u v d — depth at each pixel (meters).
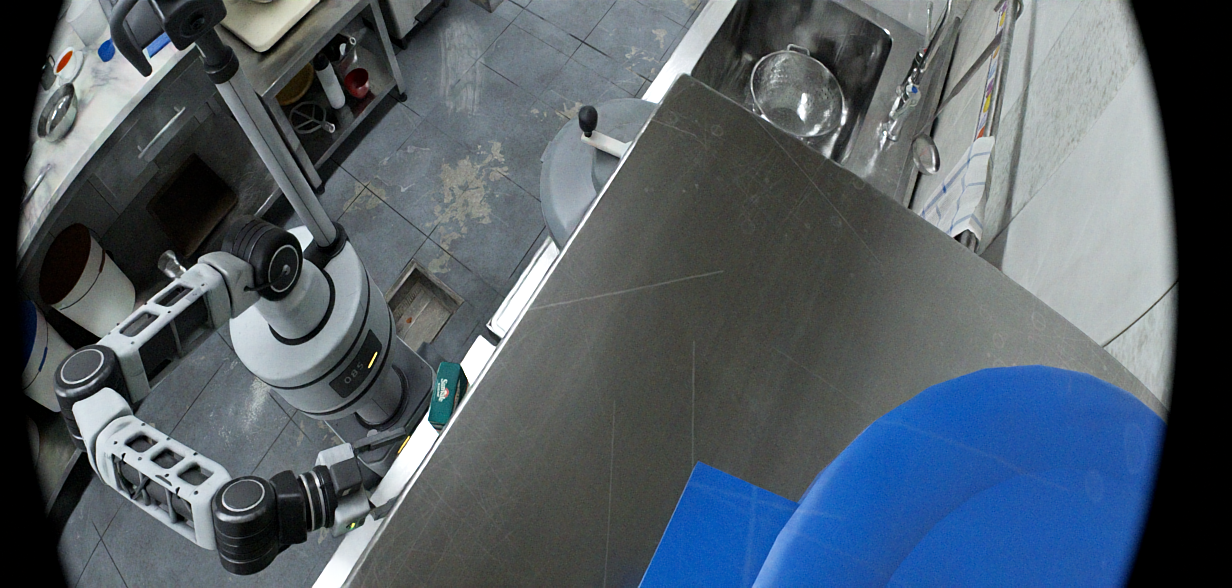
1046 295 0.436
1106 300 0.339
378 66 2.467
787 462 0.148
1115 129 0.401
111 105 1.392
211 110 2.266
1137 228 0.324
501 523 0.141
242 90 0.864
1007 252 0.558
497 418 0.153
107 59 1.463
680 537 0.066
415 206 2.308
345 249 1.240
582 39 2.745
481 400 0.155
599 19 2.810
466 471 0.147
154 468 0.575
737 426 0.153
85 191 1.896
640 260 0.175
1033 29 0.750
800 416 0.154
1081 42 0.539
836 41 1.639
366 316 1.228
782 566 0.063
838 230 0.180
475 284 2.154
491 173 2.385
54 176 1.288
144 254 1.971
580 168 0.910
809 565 0.063
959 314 0.168
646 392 0.157
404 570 0.136
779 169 0.191
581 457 0.149
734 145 0.195
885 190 1.266
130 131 1.454
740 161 0.192
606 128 0.947
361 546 0.931
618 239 0.178
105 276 1.711
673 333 0.164
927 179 1.107
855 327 0.166
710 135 0.197
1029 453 0.069
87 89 1.428
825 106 1.678
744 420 0.153
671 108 0.202
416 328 2.198
